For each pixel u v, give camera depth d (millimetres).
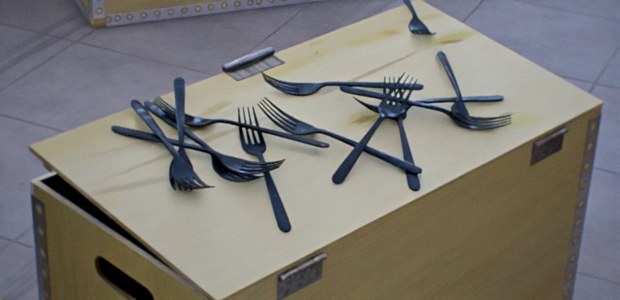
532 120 1530
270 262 1259
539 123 1526
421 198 1382
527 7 2703
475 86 1579
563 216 1625
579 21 2647
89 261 1359
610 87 2392
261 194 1348
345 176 1384
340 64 1584
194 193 1336
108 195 1317
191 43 2499
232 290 1219
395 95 1496
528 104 1558
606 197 2049
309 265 1276
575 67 2458
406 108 1498
